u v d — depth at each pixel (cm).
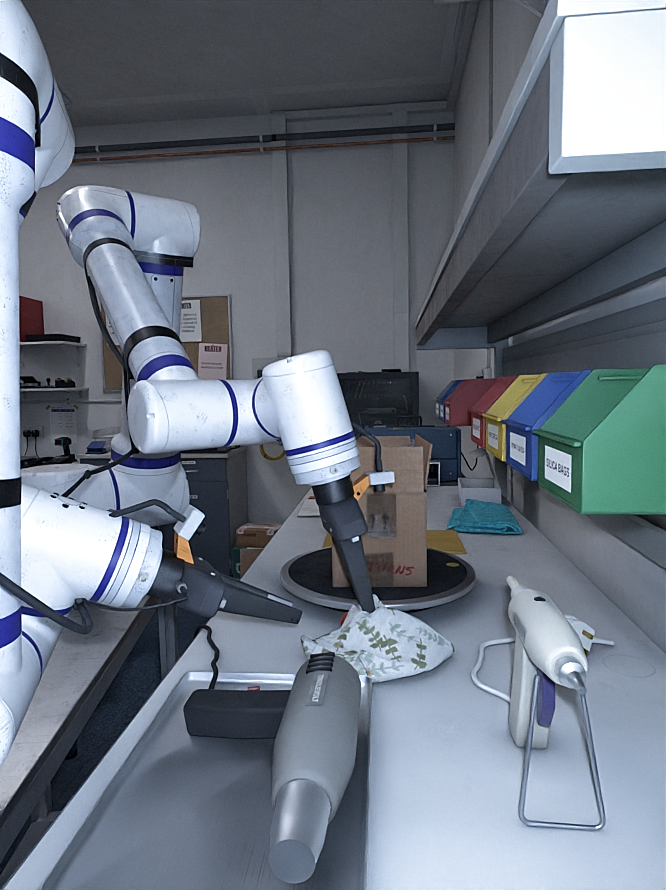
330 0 279.4
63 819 50.8
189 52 320.6
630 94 31.8
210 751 59.4
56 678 90.6
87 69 335.8
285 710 56.6
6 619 49.6
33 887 43.8
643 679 72.8
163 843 47.5
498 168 51.6
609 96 31.9
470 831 48.6
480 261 67.1
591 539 127.3
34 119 49.3
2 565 48.9
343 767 48.9
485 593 103.6
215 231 405.7
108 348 420.1
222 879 43.9
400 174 384.7
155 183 406.9
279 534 147.7
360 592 80.6
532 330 178.1
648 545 90.2
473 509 158.0
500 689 71.0
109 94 364.6
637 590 103.7
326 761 47.8
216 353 412.1
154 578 65.9
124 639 106.9
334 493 77.9
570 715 65.2
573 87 32.0
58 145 62.0
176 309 123.7
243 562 289.5
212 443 81.2
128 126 405.2
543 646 49.3
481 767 56.7
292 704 55.7
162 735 62.3
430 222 390.4
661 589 94.5
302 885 43.3
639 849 46.4
